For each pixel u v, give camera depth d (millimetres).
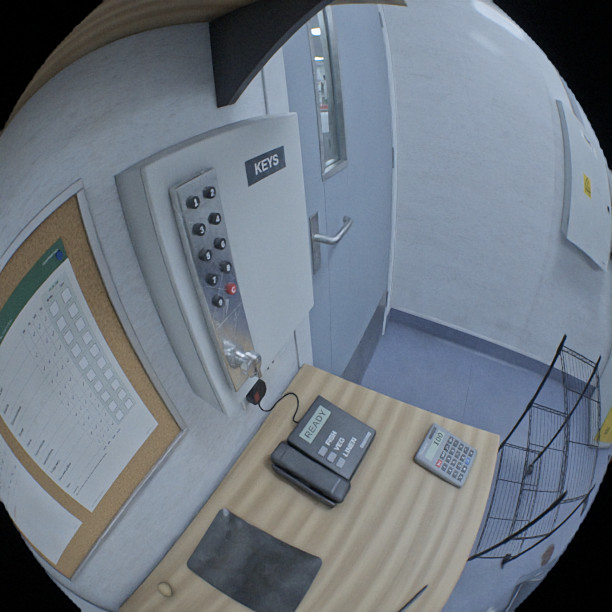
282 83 455
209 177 274
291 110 516
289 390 753
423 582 346
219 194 294
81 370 262
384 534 456
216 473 593
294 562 431
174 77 271
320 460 567
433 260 1550
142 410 364
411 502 495
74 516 230
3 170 81
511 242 1176
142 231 279
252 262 402
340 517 501
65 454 235
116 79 195
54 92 109
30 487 150
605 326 746
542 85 434
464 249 1392
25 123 84
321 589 384
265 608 349
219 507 534
